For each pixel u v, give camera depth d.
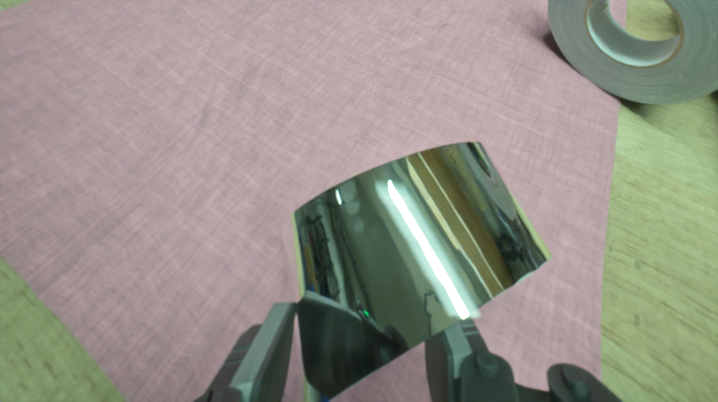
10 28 0.251
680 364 0.153
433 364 0.091
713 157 0.235
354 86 0.253
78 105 0.211
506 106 0.253
